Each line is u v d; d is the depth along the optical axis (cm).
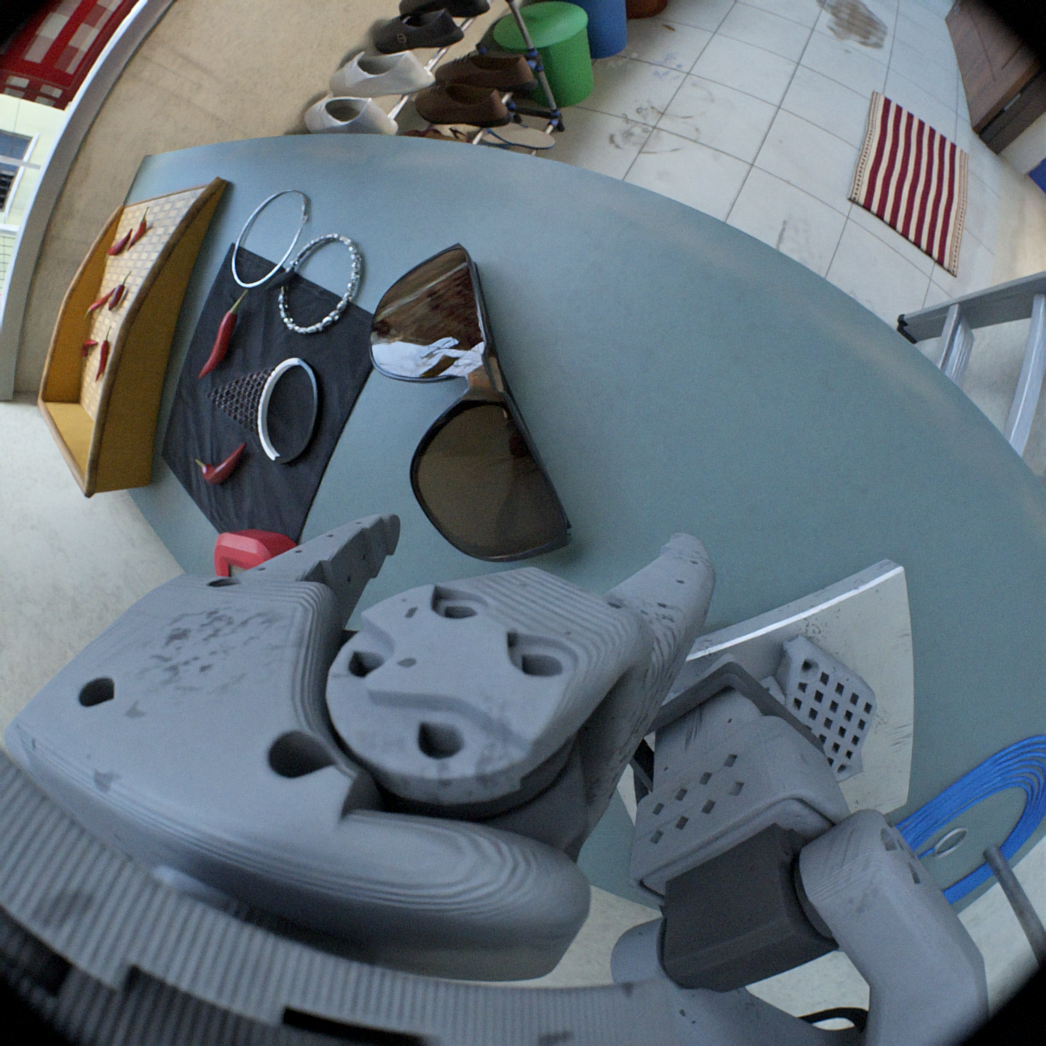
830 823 5.6
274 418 23.4
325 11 33.2
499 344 18.5
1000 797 11.1
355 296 20.5
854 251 70.0
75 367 35.0
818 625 14.1
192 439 26.9
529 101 87.5
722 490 16.5
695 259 15.2
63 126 15.5
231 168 22.8
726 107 71.0
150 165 28.0
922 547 13.5
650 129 79.9
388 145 18.4
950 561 13.0
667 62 71.8
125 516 33.0
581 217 16.3
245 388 21.2
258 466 24.4
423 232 18.7
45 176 17.5
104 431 23.8
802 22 49.2
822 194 69.2
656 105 77.3
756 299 14.7
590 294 16.9
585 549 18.8
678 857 6.7
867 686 12.6
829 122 61.2
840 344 13.7
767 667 15.1
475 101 62.6
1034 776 9.7
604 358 17.2
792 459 15.3
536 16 53.2
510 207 17.2
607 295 16.7
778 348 14.7
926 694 13.9
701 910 5.3
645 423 17.1
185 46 21.5
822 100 59.4
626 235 15.9
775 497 15.8
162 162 26.9
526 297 17.8
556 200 16.5
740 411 15.8
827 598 14.3
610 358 17.1
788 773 6.2
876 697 13.4
